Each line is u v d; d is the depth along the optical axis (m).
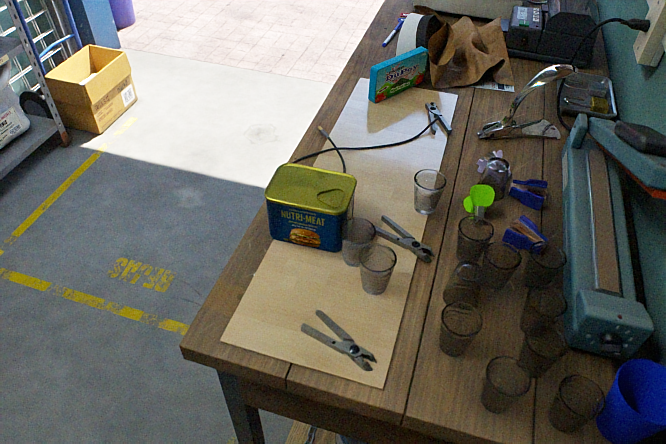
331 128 0.986
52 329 1.666
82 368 1.571
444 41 1.129
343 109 1.028
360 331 0.665
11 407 1.475
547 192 0.868
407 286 0.718
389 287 0.716
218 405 1.498
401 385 0.616
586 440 0.570
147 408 1.486
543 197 0.816
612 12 1.284
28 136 2.194
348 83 1.105
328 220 0.711
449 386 0.616
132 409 1.483
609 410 0.546
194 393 1.523
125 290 1.785
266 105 2.623
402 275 0.731
